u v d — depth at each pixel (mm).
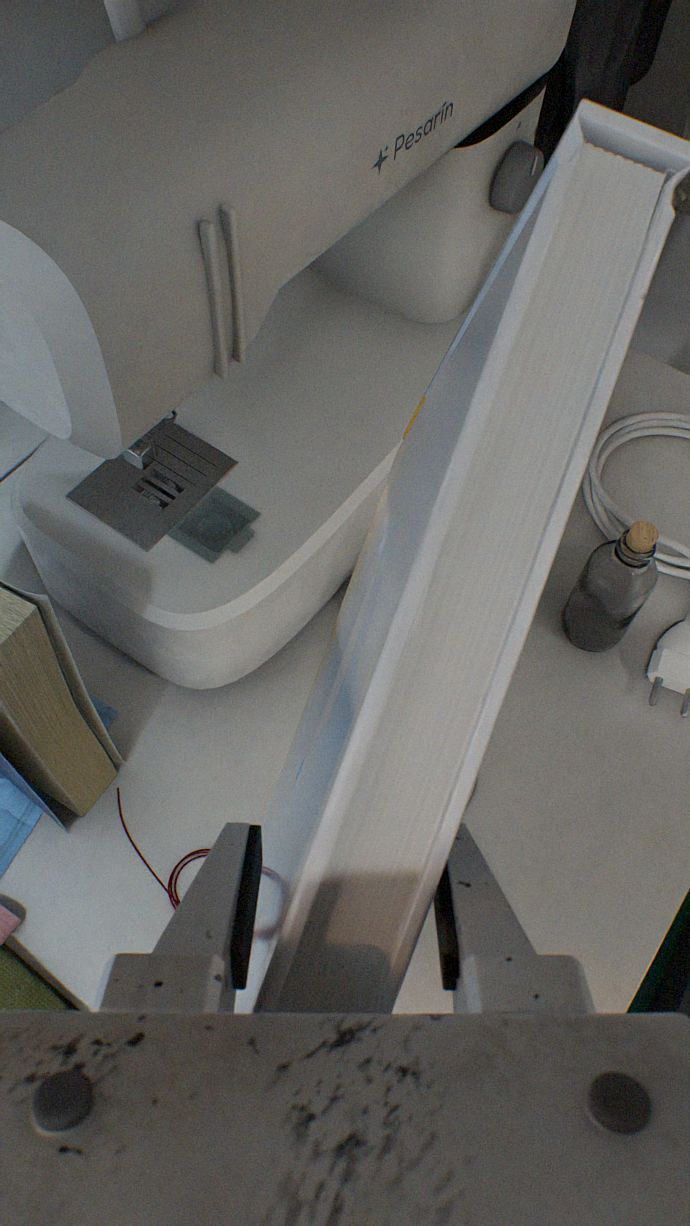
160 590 446
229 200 331
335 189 371
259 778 492
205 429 499
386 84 366
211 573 452
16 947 442
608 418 637
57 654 365
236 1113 88
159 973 115
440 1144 85
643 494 604
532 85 512
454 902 136
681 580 571
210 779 490
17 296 303
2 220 293
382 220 511
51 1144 85
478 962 117
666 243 1241
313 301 554
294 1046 95
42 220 295
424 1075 92
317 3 366
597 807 493
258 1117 88
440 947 137
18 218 294
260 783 490
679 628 540
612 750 511
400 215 502
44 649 354
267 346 533
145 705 510
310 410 510
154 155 316
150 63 339
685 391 655
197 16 358
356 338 540
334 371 526
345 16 363
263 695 517
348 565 530
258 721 508
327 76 348
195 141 323
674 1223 78
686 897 1070
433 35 379
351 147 364
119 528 462
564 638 546
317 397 515
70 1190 81
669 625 554
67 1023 98
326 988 135
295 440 498
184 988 113
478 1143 85
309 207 363
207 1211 79
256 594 451
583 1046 95
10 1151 84
